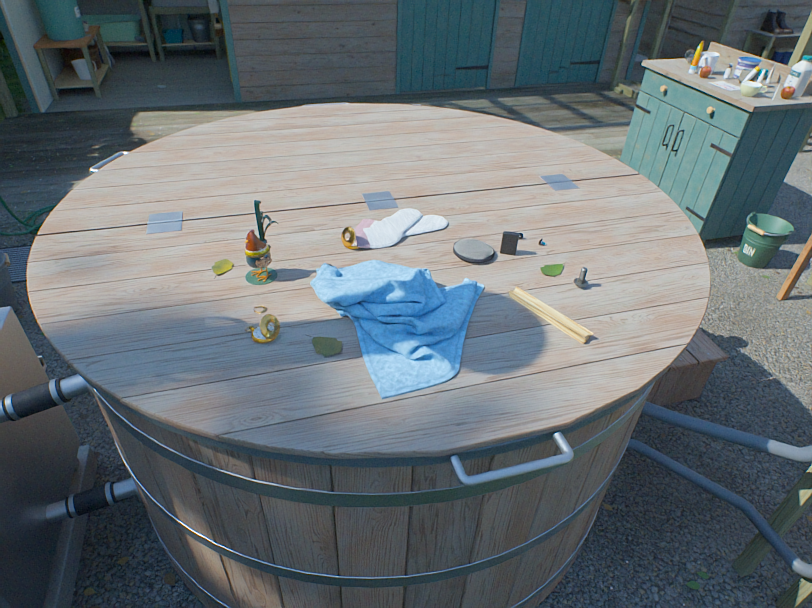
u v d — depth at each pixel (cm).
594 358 100.7
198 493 106.4
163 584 162.3
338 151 174.6
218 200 145.2
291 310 109.0
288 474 92.6
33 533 140.8
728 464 203.6
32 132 437.8
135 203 142.4
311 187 153.5
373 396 91.4
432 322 104.1
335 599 119.1
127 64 602.4
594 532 180.0
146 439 103.4
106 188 148.5
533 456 97.8
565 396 92.9
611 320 109.9
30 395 126.4
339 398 90.8
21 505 136.8
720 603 163.4
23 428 143.7
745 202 315.0
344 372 95.7
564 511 121.3
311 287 115.7
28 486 141.8
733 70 327.5
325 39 503.6
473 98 548.7
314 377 94.5
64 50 524.5
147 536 173.9
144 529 175.7
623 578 168.3
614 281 121.1
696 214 319.5
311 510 98.5
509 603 138.5
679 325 109.4
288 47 498.9
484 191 155.0
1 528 126.3
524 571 130.1
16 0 450.4
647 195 156.4
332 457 82.6
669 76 321.9
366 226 135.2
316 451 82.3
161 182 152.7
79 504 150.8
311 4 484.6
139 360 96.4
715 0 620.3
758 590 166.9
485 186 157.6
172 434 96.4
